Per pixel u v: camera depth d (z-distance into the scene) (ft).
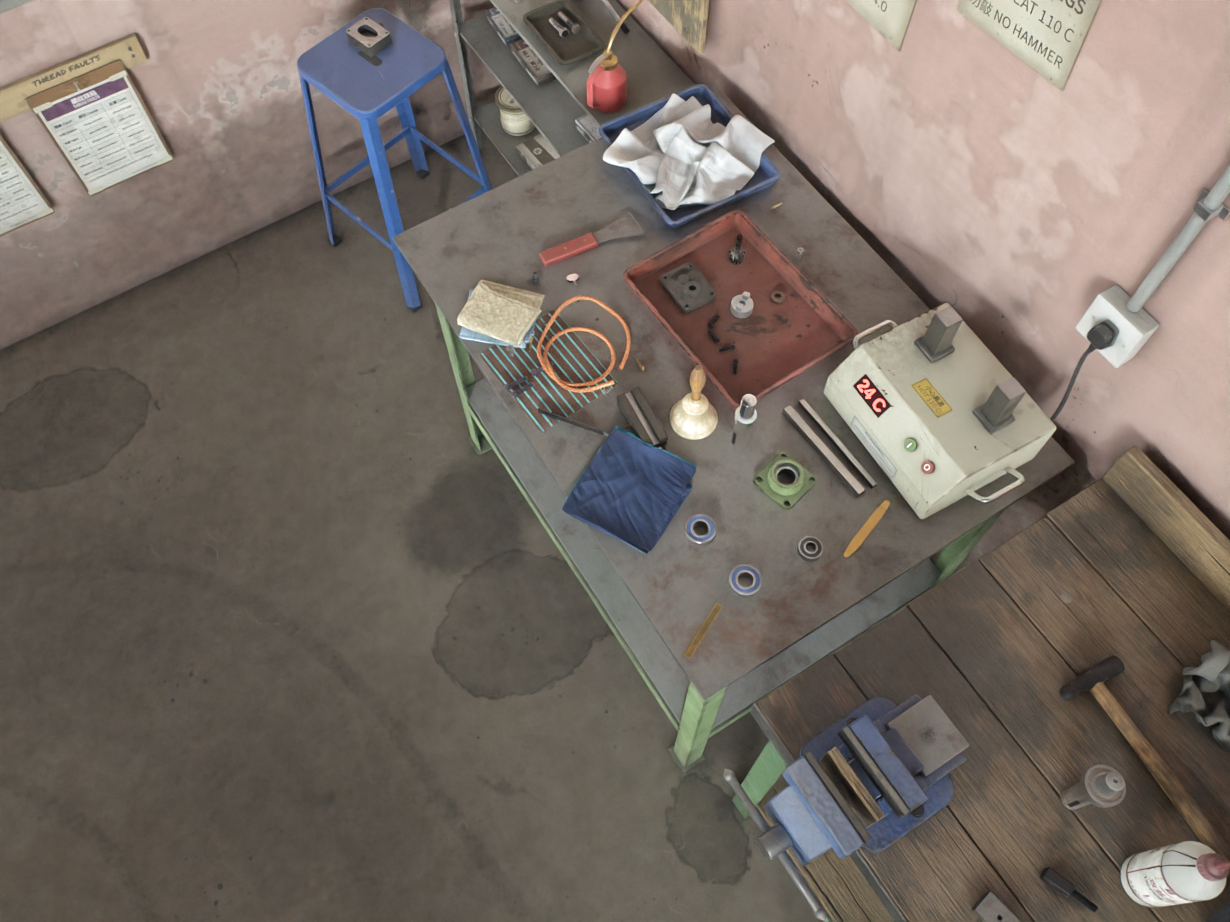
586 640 7.839
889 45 5.334
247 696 7.707
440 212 9.833
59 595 8.122
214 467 8.618
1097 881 4.402
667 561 5.312
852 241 6.241
